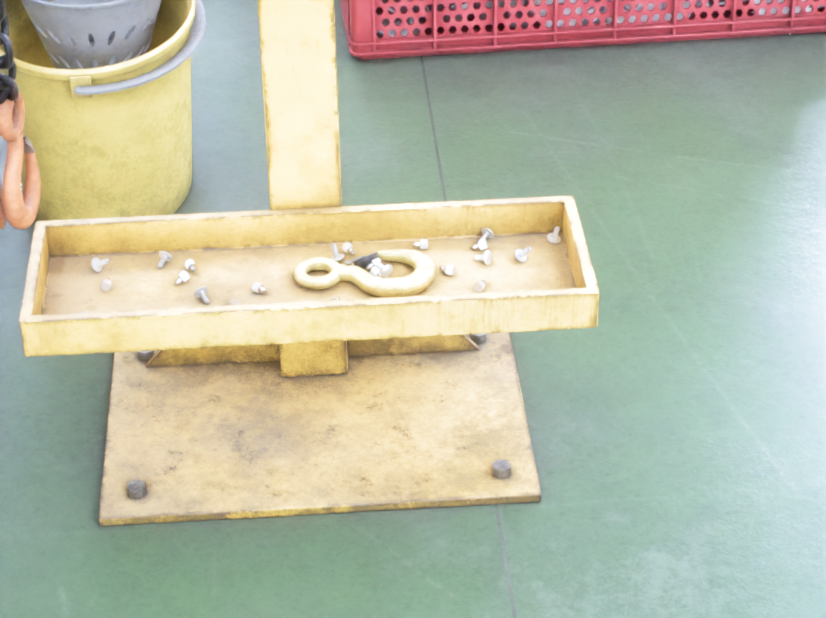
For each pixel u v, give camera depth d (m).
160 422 2.280
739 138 2.839
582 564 2.087
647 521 2.143
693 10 3.067
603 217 2.664
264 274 2.183
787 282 2.528
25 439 2.276
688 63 3.035
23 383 2.367
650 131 2.859
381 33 3.044
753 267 2.558
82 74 2.455
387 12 3.014
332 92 2.142
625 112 2.907
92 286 2.167
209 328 2.060
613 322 2.458
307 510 2.153
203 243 2.222
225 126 2.887
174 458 2.225
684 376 2.362
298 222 2.216
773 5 3.077
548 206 2.228
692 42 3.093
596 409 2.310
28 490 2.200
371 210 2.214
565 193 2.718
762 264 2.563
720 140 2.835
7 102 1.940
